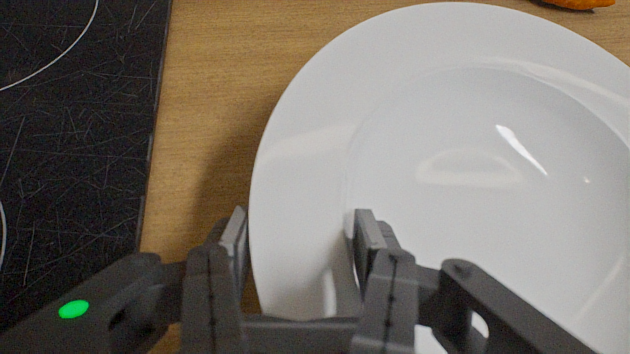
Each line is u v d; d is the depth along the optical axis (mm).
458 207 190
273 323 88
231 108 264
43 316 84
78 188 227
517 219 193
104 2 302
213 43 292
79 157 237
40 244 211
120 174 232
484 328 172
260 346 79
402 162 193
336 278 142
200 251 111
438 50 185
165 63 282
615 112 190
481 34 192
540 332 85
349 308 139
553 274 186
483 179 198
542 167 204
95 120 250
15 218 218
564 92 191
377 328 77
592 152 197
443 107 199
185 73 277
